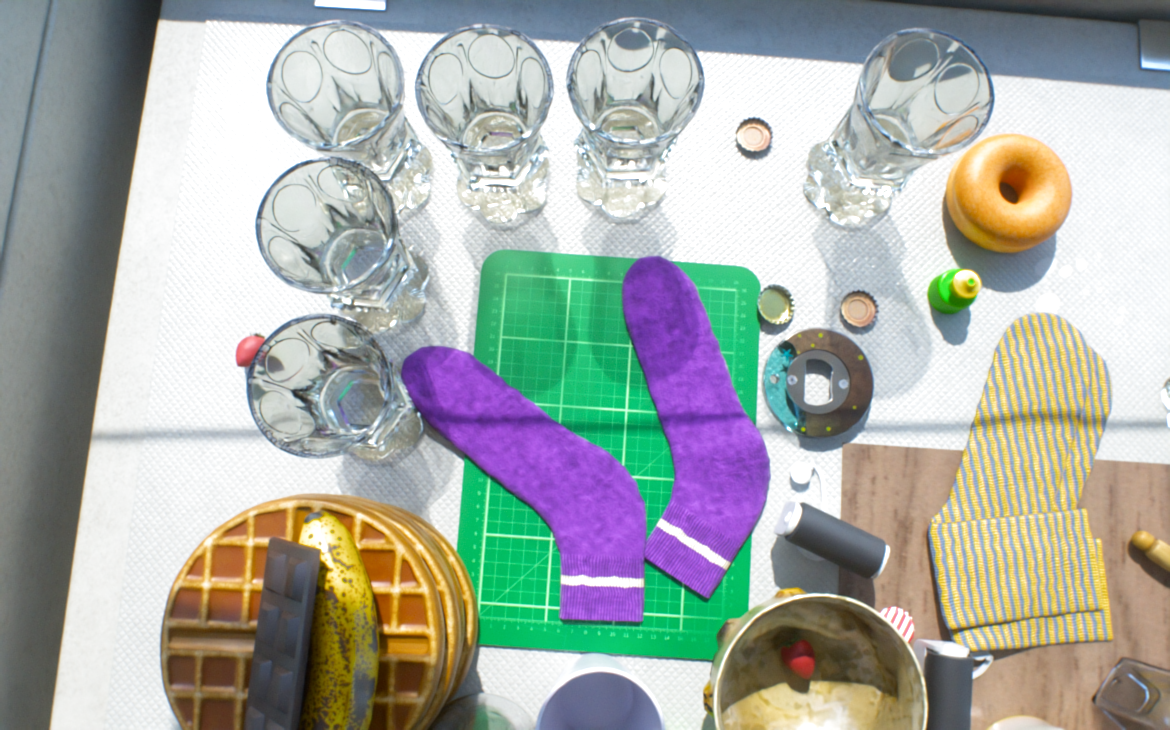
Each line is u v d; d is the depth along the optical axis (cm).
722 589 59.9
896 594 60.2
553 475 60.2
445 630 50.4
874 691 56.8
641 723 54.4
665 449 61.3
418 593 48.9
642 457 61.2
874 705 56.6
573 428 61.5
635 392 61.9
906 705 53.1
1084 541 60.3
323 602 45.5
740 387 62.1
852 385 61.3
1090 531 61.0
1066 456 61.3
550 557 60.1
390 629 48.6
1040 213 60.5
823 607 57.5
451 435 60.5
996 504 60.6
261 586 49.0
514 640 59.2
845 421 60.9
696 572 59.5
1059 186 60.8
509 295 62.9
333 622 45.2
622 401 61.8
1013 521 60.1
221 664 48.5
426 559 51.1
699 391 61.5
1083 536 60.3
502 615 59.4
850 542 55.2
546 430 60.8
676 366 61.7
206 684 48.4
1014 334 62.9
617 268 63.3
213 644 48.9
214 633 49.0
